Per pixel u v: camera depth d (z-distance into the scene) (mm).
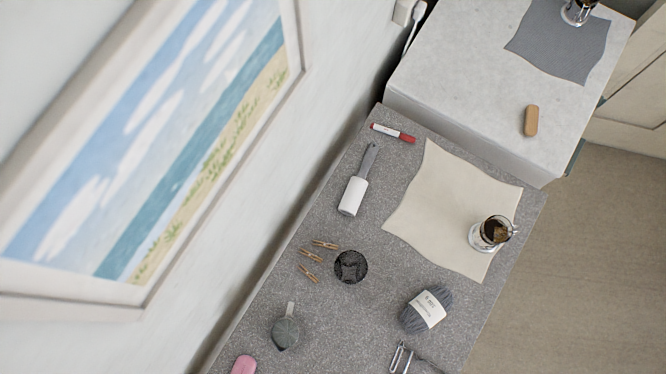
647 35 1519
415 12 1238
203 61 510
